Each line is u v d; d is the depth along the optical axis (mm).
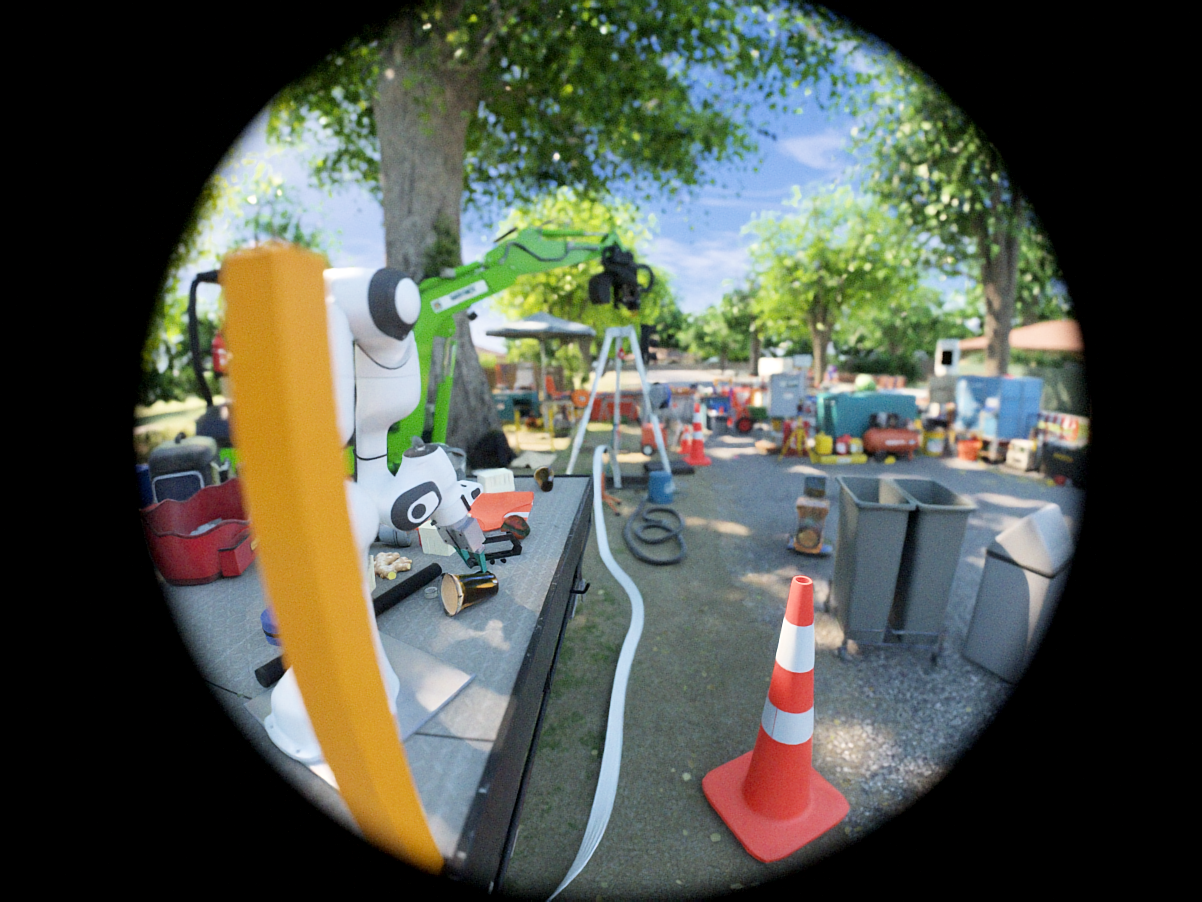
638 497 4715
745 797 1260
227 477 1675
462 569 1098
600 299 4558
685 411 10716
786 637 1160
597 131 8762
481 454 5994
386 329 608
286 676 544
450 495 860
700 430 6193
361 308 579
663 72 6525
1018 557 1638
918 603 1846
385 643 767
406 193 6074
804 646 1133
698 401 10362
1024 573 1604
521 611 905
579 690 1891
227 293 231
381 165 6147
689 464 5826
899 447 6007
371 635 316
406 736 555
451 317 3651
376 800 298
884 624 1919
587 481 1917
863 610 1930
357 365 692
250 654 702
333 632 271
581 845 1155
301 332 250
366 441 784
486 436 6195
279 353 236
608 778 1407
